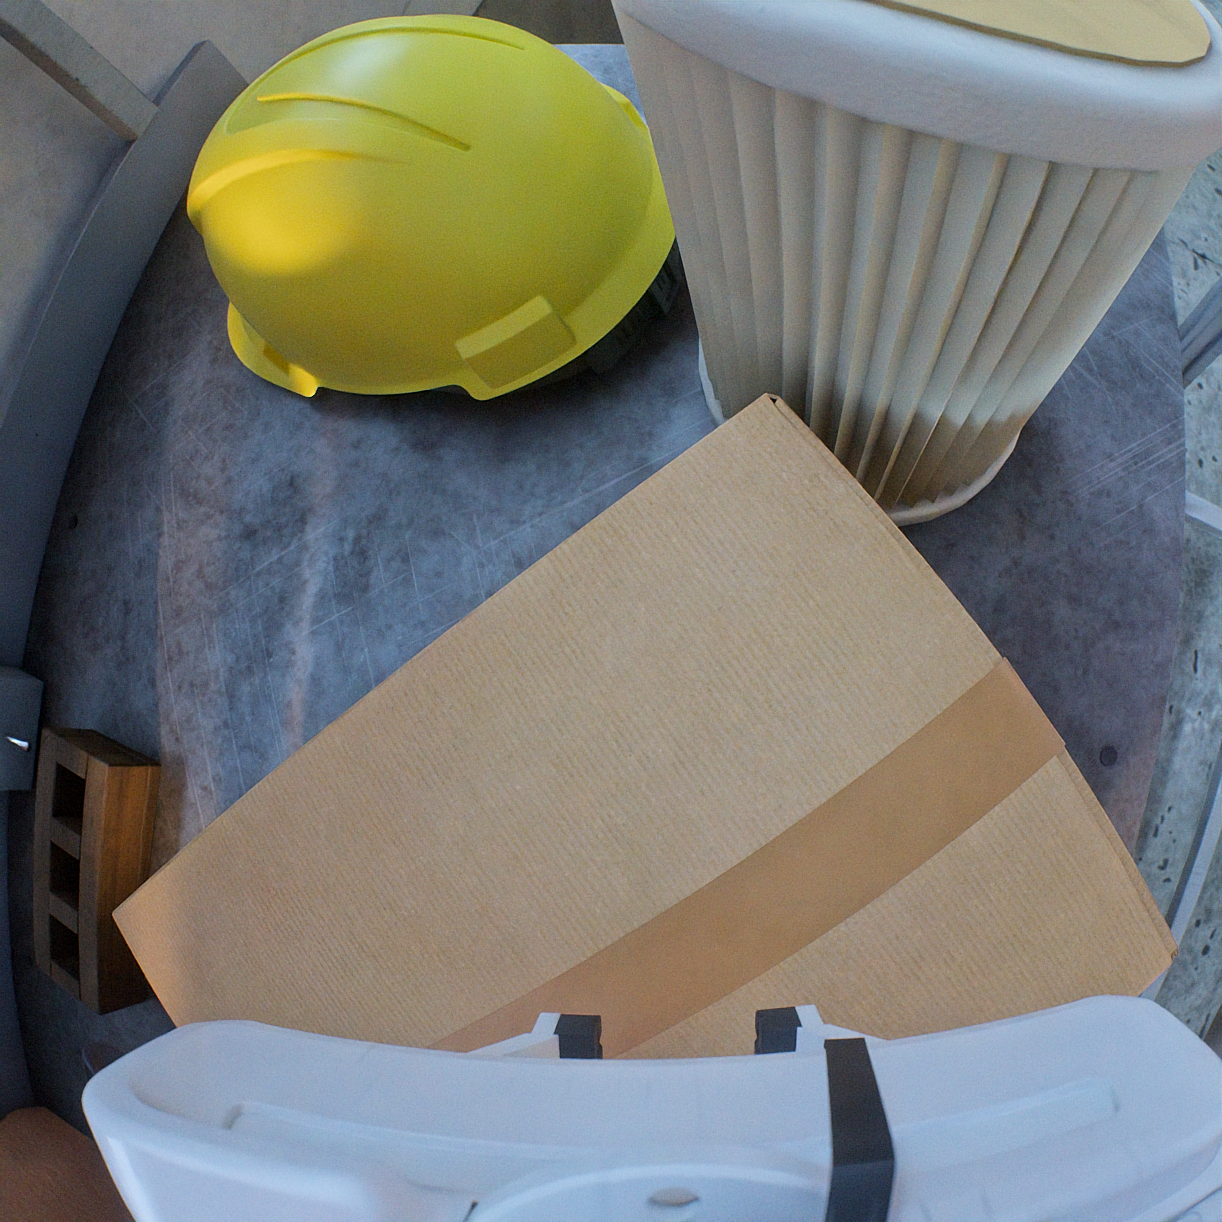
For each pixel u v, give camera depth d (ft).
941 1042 0.414
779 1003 0.671
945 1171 0.264
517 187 0.924
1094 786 1.072
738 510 0.746
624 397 1.288
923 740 0.681
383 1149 0.326
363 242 0.916
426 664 0.781
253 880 0.785
